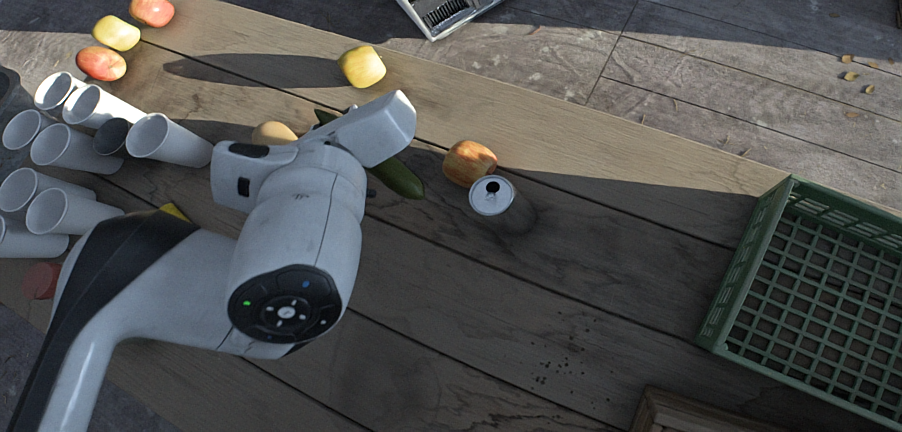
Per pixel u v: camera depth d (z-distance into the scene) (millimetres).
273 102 776
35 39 1961
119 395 1378
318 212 300
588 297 630
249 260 255
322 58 797
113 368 643
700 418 457
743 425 483
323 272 272
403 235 678
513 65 1659
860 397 559
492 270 652
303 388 616
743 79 1574
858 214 535
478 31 1721
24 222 663
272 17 842
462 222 678
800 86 1550
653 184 675
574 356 607
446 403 598
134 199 738
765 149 1487
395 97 436
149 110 797
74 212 636
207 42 838
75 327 235
